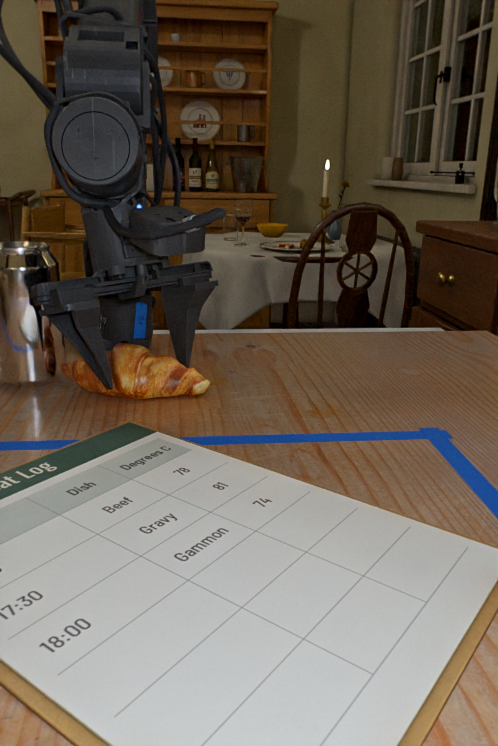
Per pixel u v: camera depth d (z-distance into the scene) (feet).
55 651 0.852
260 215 12.163
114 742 0.719
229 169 13.199
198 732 0.734
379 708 0.771
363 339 2.524
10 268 1.774
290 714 0.760
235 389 1.927
